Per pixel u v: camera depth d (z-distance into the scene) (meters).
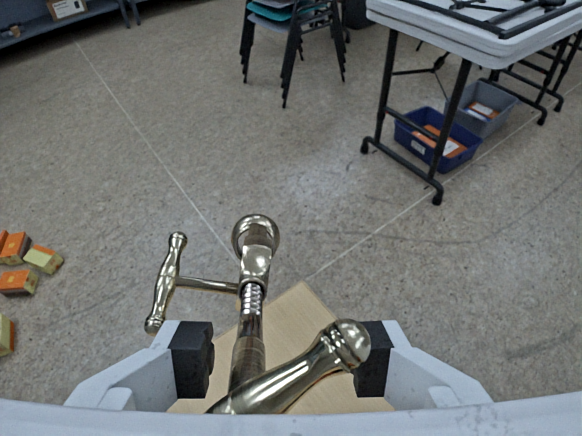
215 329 1.226
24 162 1.911
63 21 2.955
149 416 0.059
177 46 2.889
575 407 0.058
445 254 1.406
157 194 1.687
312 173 1.751
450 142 1.829
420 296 1.286
